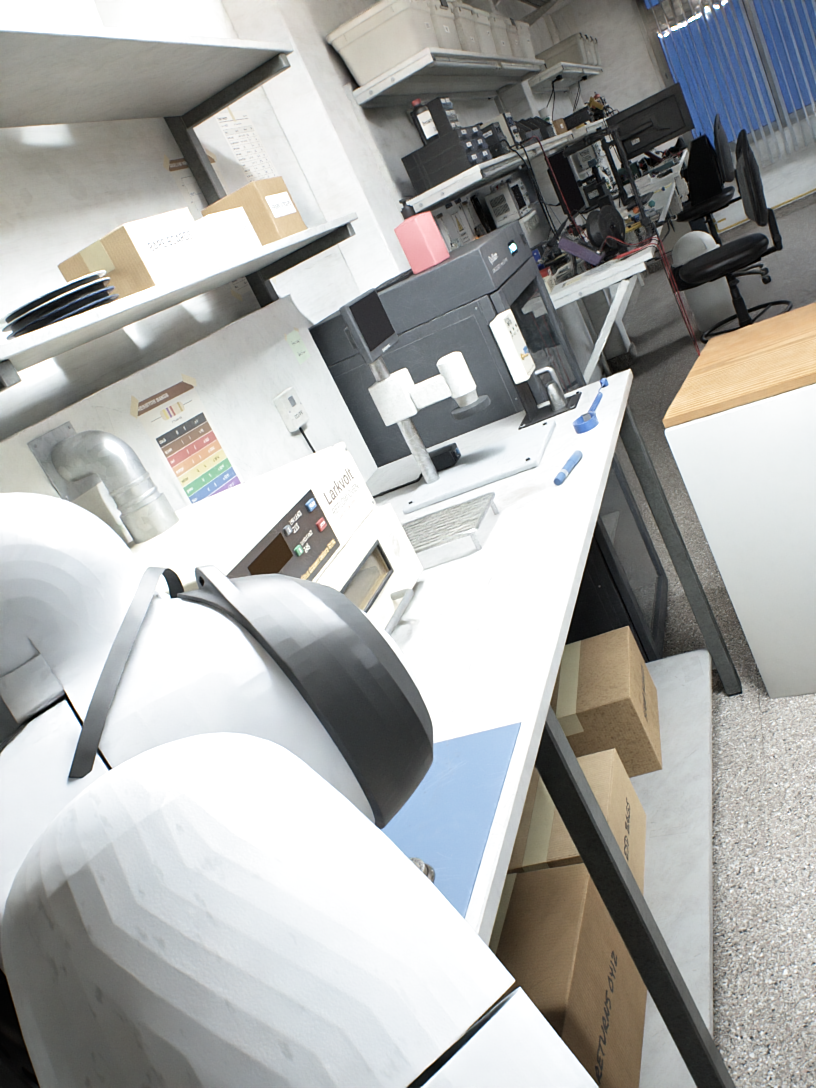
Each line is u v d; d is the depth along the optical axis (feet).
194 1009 0.643
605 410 6.594
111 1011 0.658
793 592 7.312
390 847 0.807
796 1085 4.877
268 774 0.787
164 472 5.674
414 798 3.207
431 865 2.831
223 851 0.710
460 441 7.777
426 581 5.114
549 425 6.733
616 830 5.801
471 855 2.787
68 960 0.686
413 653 4.325
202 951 0.662
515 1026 0.705
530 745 3.220
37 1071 0.712
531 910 4.931
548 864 5.650
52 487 4.834
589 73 25.058
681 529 11.745
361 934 0.691
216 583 1.159
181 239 5.353
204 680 1.046
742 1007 5.420
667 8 27.900
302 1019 0.639
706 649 8.107
